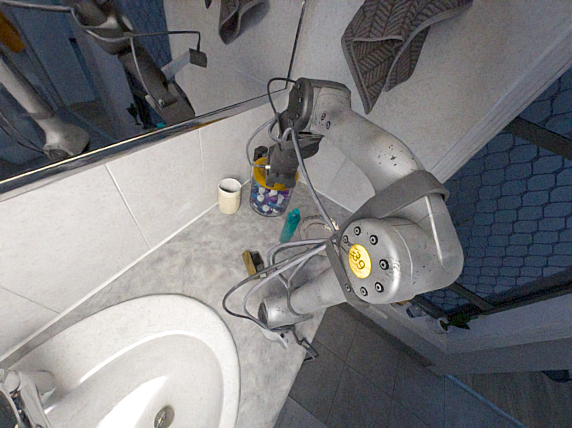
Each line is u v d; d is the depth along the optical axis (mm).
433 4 376
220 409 412
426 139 603
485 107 503
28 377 324
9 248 301
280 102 723
